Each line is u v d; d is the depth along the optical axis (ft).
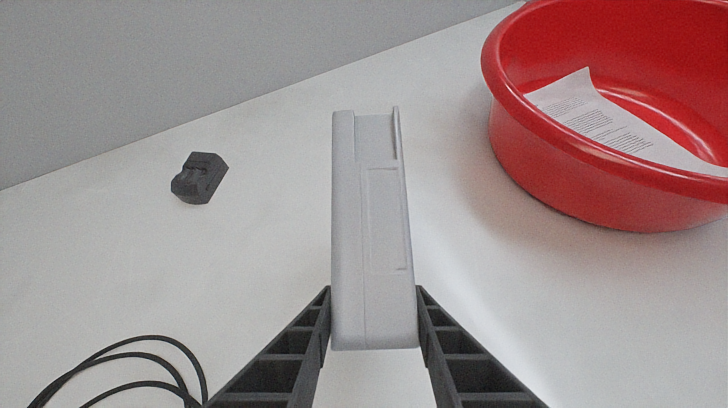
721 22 1.209
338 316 0.406
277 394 0.256
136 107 1.577
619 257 1.074
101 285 1.186
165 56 1.471
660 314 0.955
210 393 0.933
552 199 1.121
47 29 1.209
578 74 1.590
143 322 1.084
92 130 1.557
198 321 1.069
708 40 1.258
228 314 1.074
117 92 1.486
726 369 0.857
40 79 1.312
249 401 0.250
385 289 0.413
